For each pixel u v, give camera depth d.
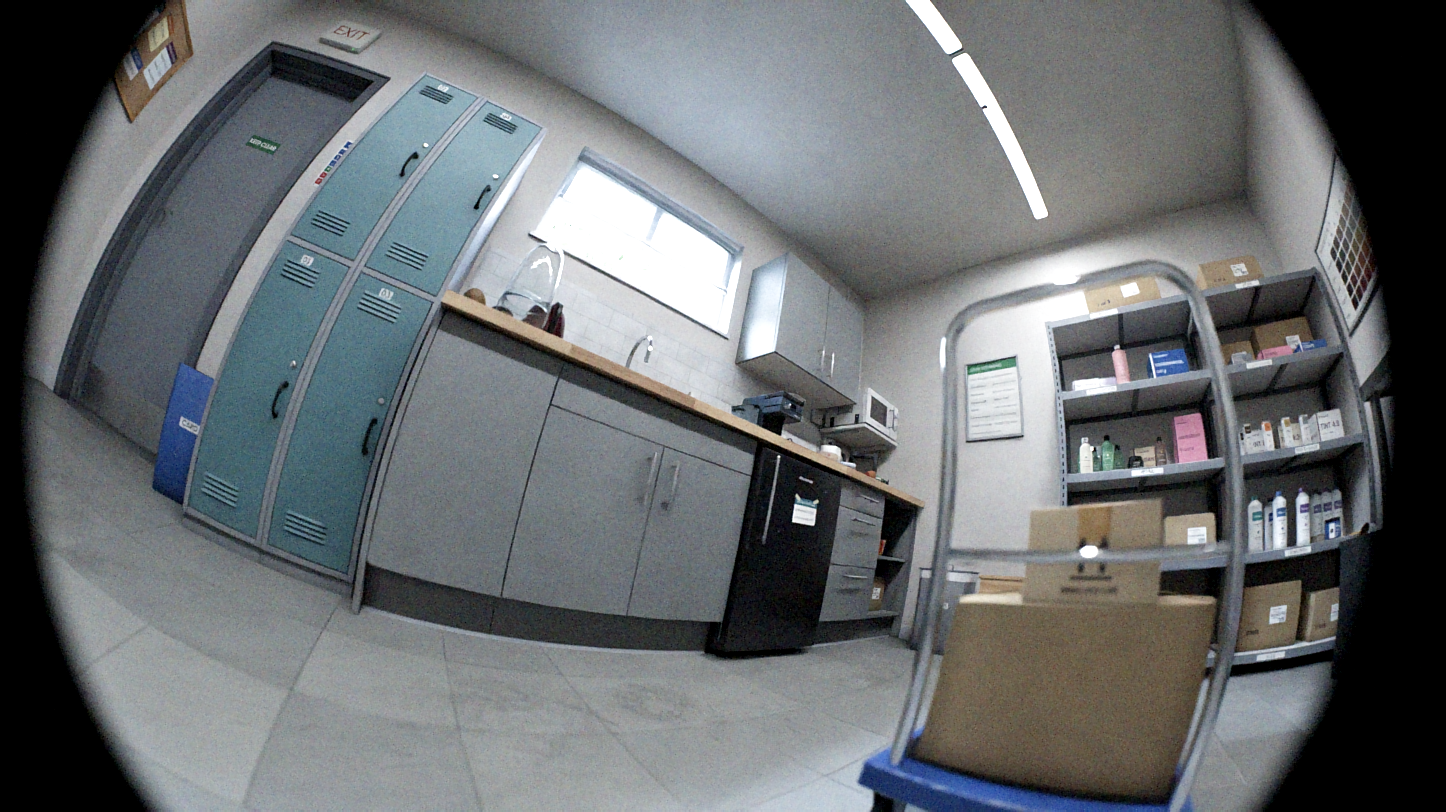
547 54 1.641
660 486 1.331
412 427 0.895
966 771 0.336
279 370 0.735
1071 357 1.854
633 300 2.023
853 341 2.634
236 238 0.907
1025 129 1.441
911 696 0.416
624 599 1.198
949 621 1.747
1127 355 1.552
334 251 0.844
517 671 0.827
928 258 2.711
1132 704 0.216
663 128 2.151
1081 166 1.450
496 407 1.043
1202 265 0.943
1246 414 0.840
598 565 1.165
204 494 0.537
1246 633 0.456
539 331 1.102
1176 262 1.282
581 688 0.846
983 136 1.611
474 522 0.966
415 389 0.909
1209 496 0.966
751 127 2.044
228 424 0.615
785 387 2.564
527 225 1.706
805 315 2.340
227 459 0.605
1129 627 0.266
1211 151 0.737
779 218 2.752
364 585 0.801
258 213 0.972
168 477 0.517
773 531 1.561
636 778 0.508
